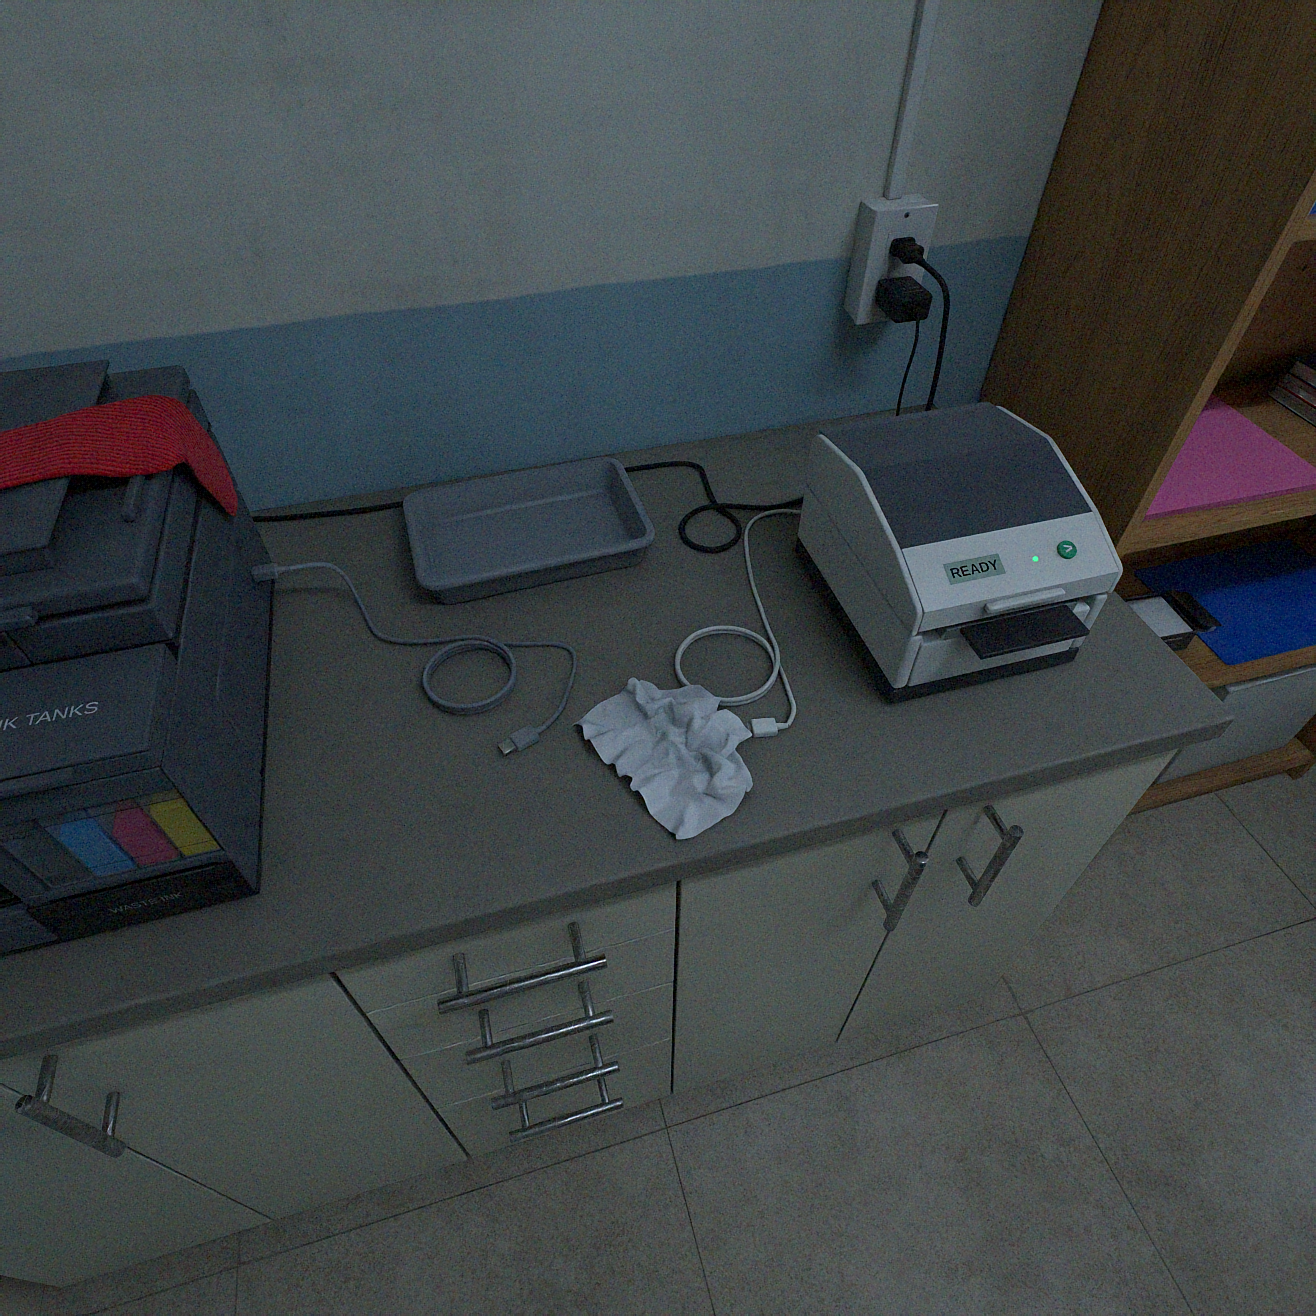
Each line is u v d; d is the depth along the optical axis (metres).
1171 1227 1.134
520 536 0.884
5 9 0.592
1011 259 0.966
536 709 0.727
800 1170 1.179
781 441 1.016
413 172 0.734
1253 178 0.686
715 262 0.870
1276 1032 1.310
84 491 0.563
